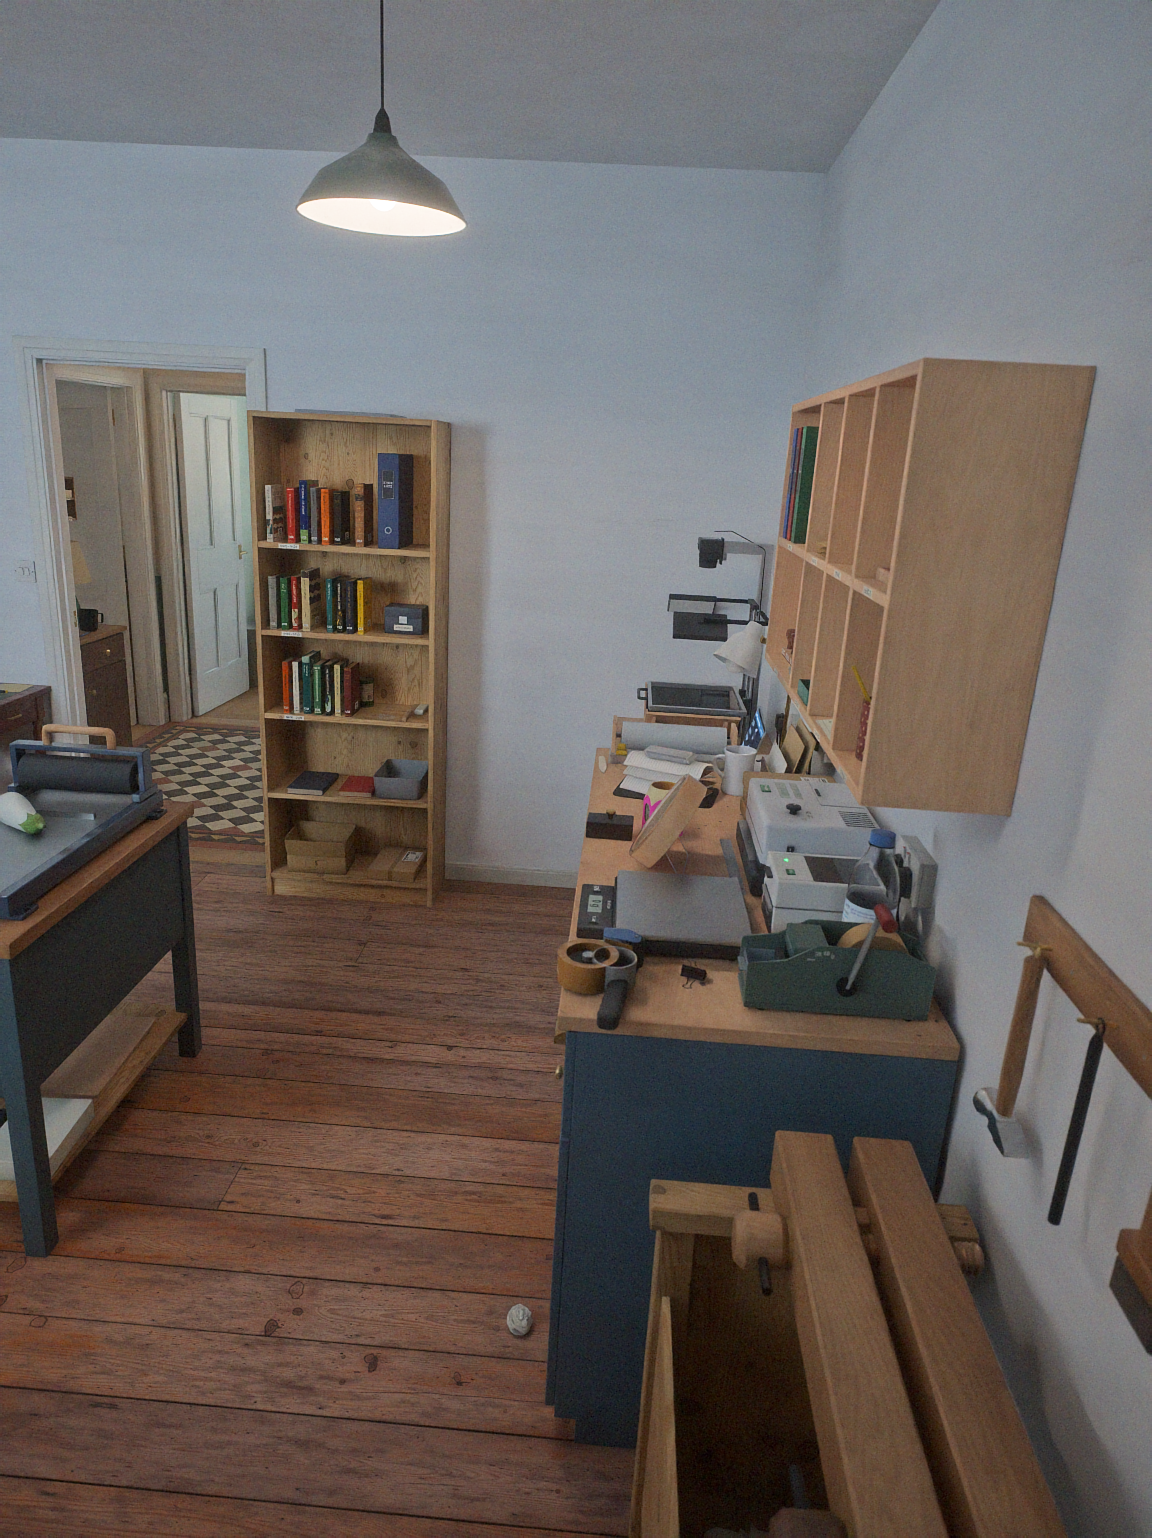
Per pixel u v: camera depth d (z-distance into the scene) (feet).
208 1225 7.589
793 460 7.724
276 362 12.139
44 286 12.042
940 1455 3.426
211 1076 9.360
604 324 11.801
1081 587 4.213
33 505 12.764
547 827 13.687
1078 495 4.300
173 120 10.616
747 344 11.773
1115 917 3.746
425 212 7.218
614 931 5.745
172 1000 10.582
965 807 4.791
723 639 10.679
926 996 5.273
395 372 12.093
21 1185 7.029
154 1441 5.940
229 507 22.064
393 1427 6.105
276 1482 5.745
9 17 8.173
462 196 11.495
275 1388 6.314
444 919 12.746
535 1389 6.405
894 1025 5.285
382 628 12.616
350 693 12.353
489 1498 5.721
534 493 12.410
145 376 18.951
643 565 12.587
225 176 11.579
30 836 7.736
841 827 6.609
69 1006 7.322
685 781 6.903
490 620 12.903
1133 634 3.754
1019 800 4.709
